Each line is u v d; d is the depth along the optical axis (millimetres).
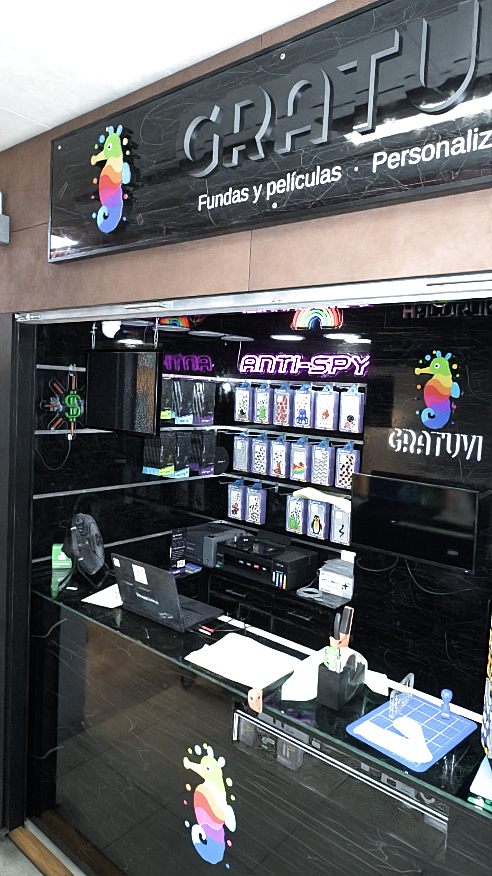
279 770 1540
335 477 2936
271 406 3203
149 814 1886
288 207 1285
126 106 1687
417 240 1130
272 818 1555
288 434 3180
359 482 2552
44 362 2504
